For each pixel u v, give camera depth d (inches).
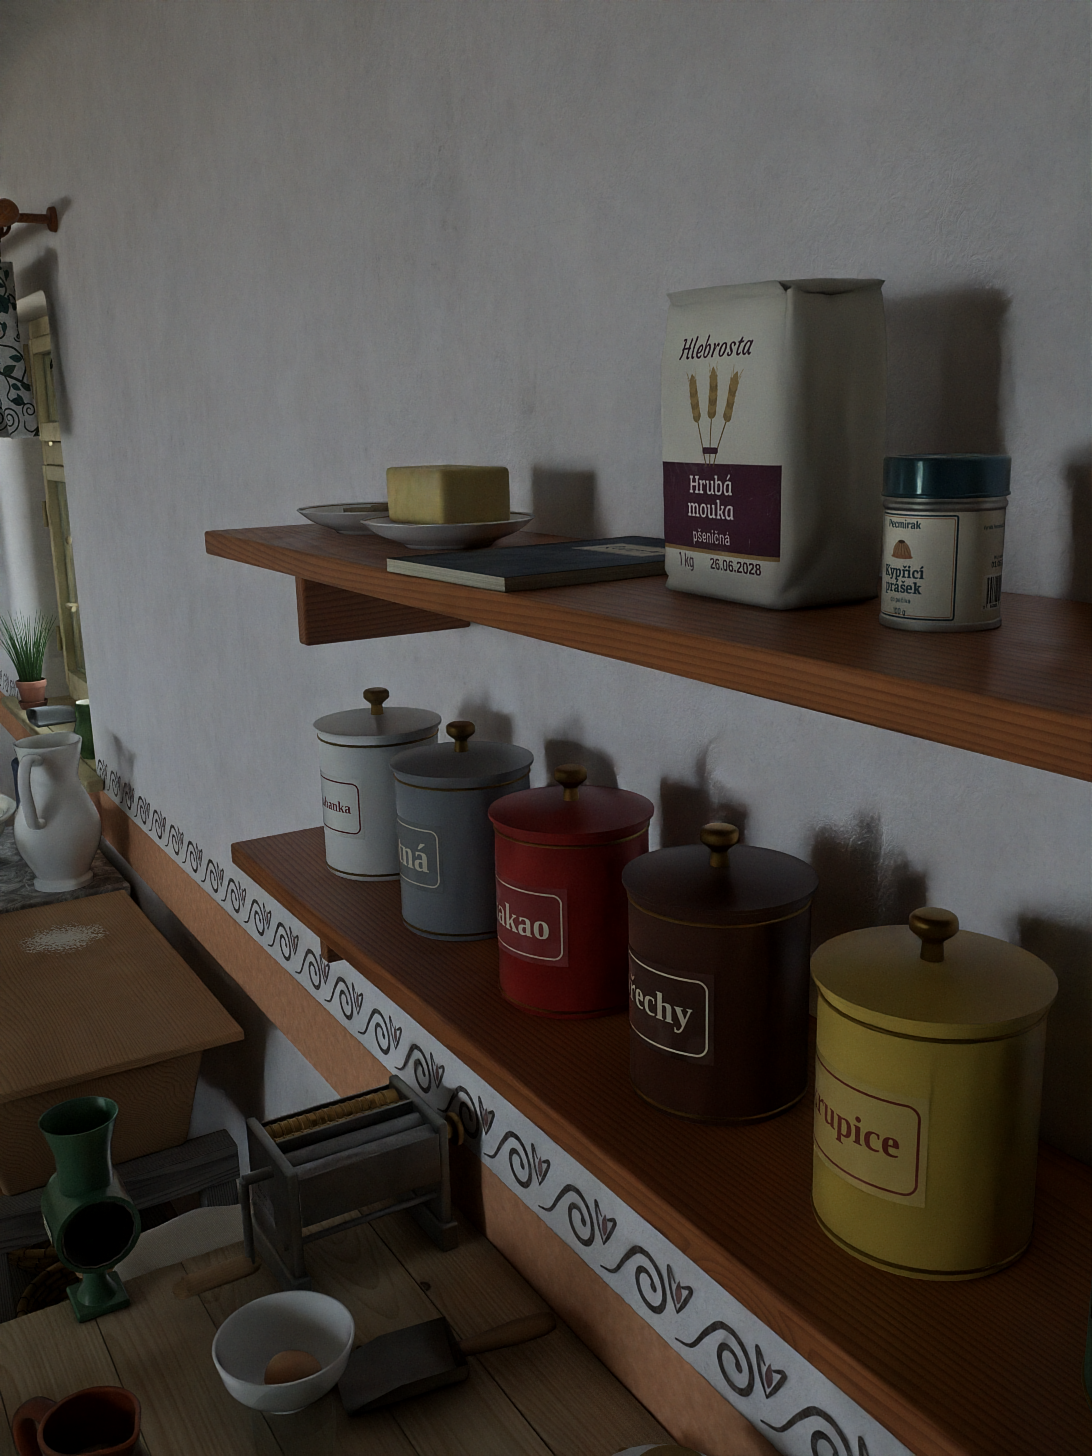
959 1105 23.88
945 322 28.73
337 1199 52.66
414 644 54.76
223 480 73.47
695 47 34.47
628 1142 29.79
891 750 31.96
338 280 56.17
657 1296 45.23
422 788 40.39
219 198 67.51
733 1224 26.71
